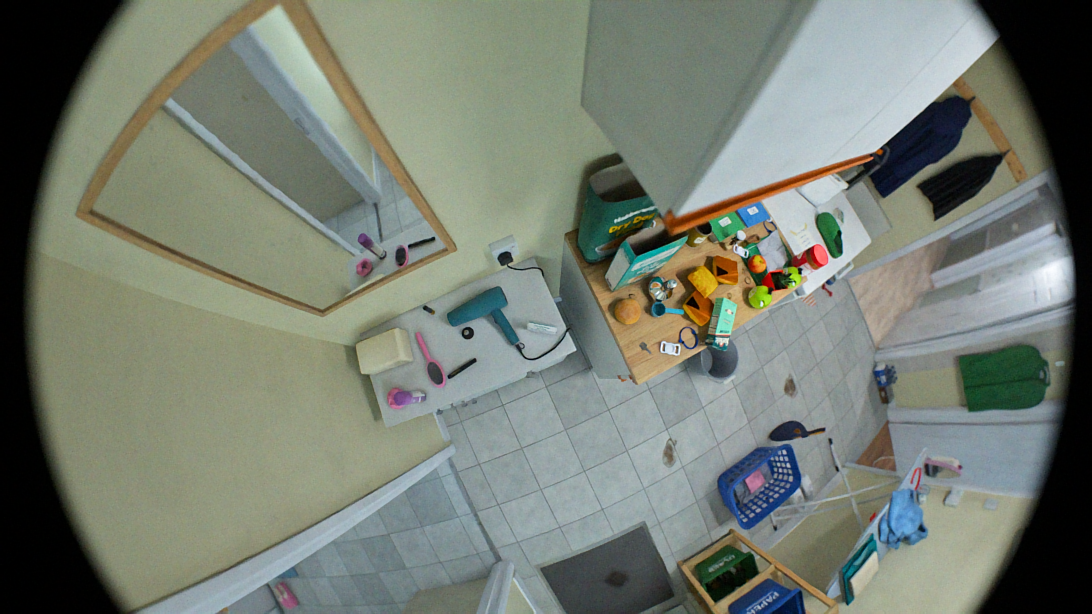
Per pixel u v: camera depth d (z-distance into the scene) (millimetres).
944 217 827
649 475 1612
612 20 273
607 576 1422
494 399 1746
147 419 198
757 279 975
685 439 1665
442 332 1024
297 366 719
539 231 932
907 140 861
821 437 1607
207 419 341
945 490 559
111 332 158
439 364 984
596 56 353
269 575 284
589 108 463
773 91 170
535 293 1059
